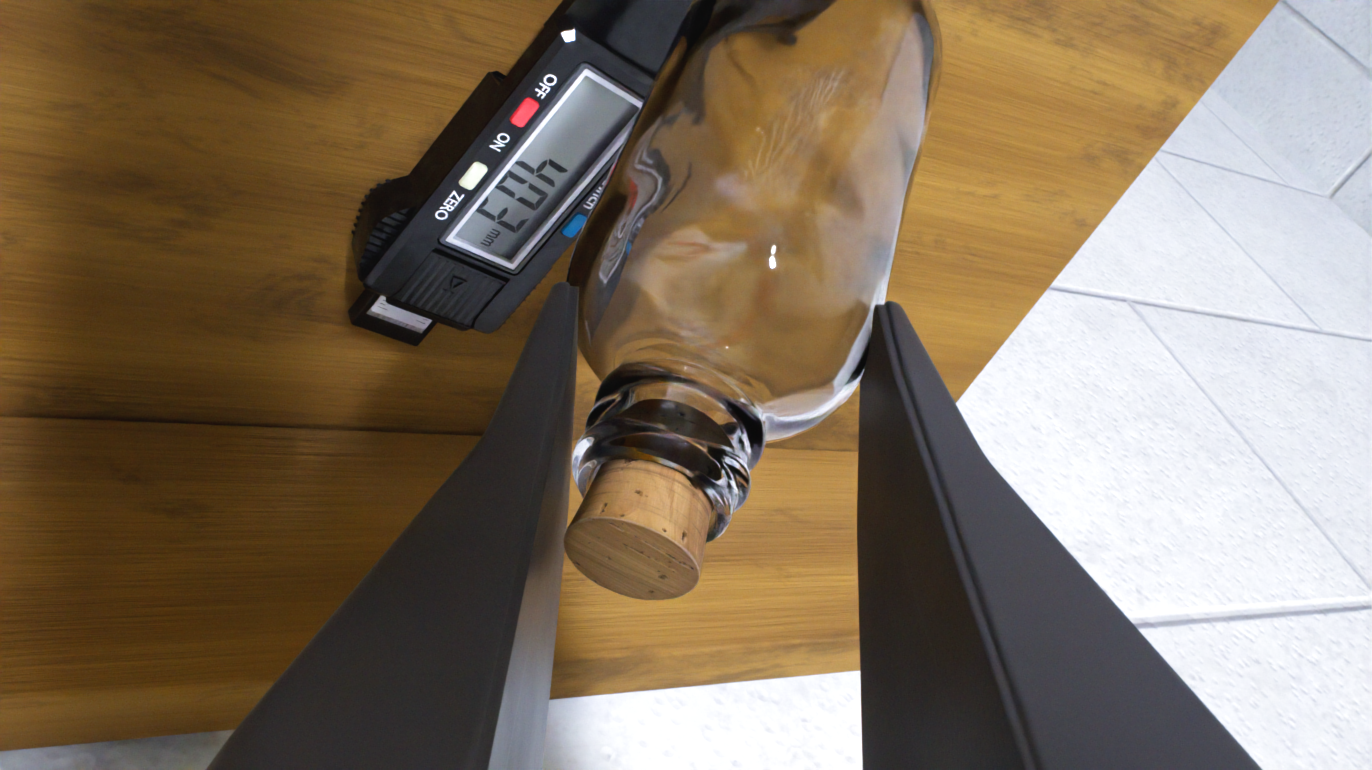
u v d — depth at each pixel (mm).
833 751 327
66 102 207
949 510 115
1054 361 564
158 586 237
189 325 252
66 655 219
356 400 285
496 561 104
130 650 225
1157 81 307
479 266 253
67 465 247
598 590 289
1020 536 112
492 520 108
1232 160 984
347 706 92
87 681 217
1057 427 518
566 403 128
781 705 331
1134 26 289
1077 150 315
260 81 217
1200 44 303
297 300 257
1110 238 719
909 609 124
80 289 236
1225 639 458
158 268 239
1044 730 95
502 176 236
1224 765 94
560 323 132
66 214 223
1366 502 611
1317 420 660
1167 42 298
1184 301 699
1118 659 102
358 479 280
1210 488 543
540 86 223
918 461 122
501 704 94
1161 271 718
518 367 126
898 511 129
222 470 264
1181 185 866
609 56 225
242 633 238
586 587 288
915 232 316
